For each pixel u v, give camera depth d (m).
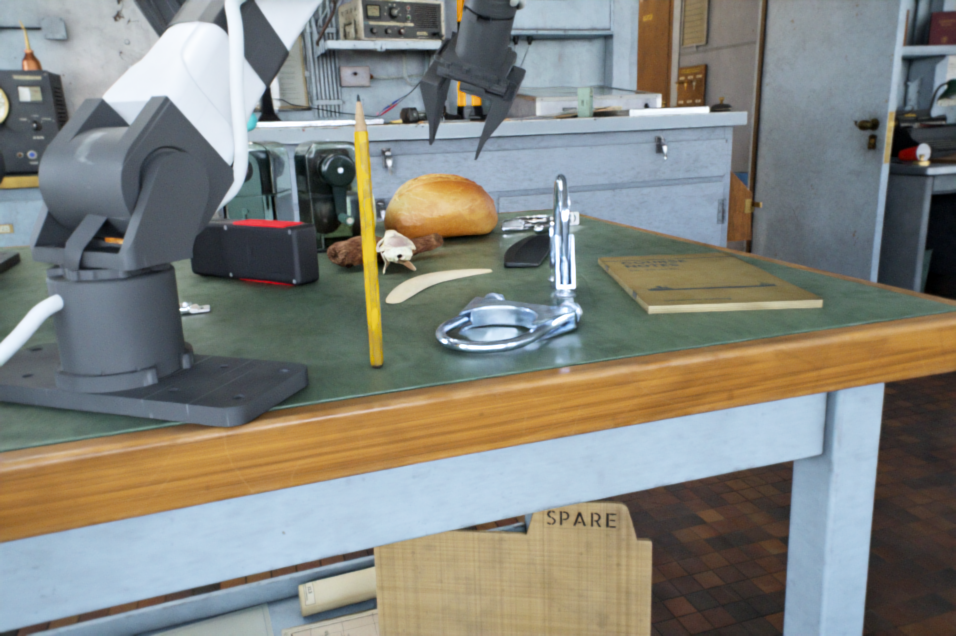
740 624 1.502
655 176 2.508
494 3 0.764
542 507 0.508
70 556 0.414
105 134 0.398
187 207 0.404
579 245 0.853
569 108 2.854
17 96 2.519
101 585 0.423
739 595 1.590
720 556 1.727
